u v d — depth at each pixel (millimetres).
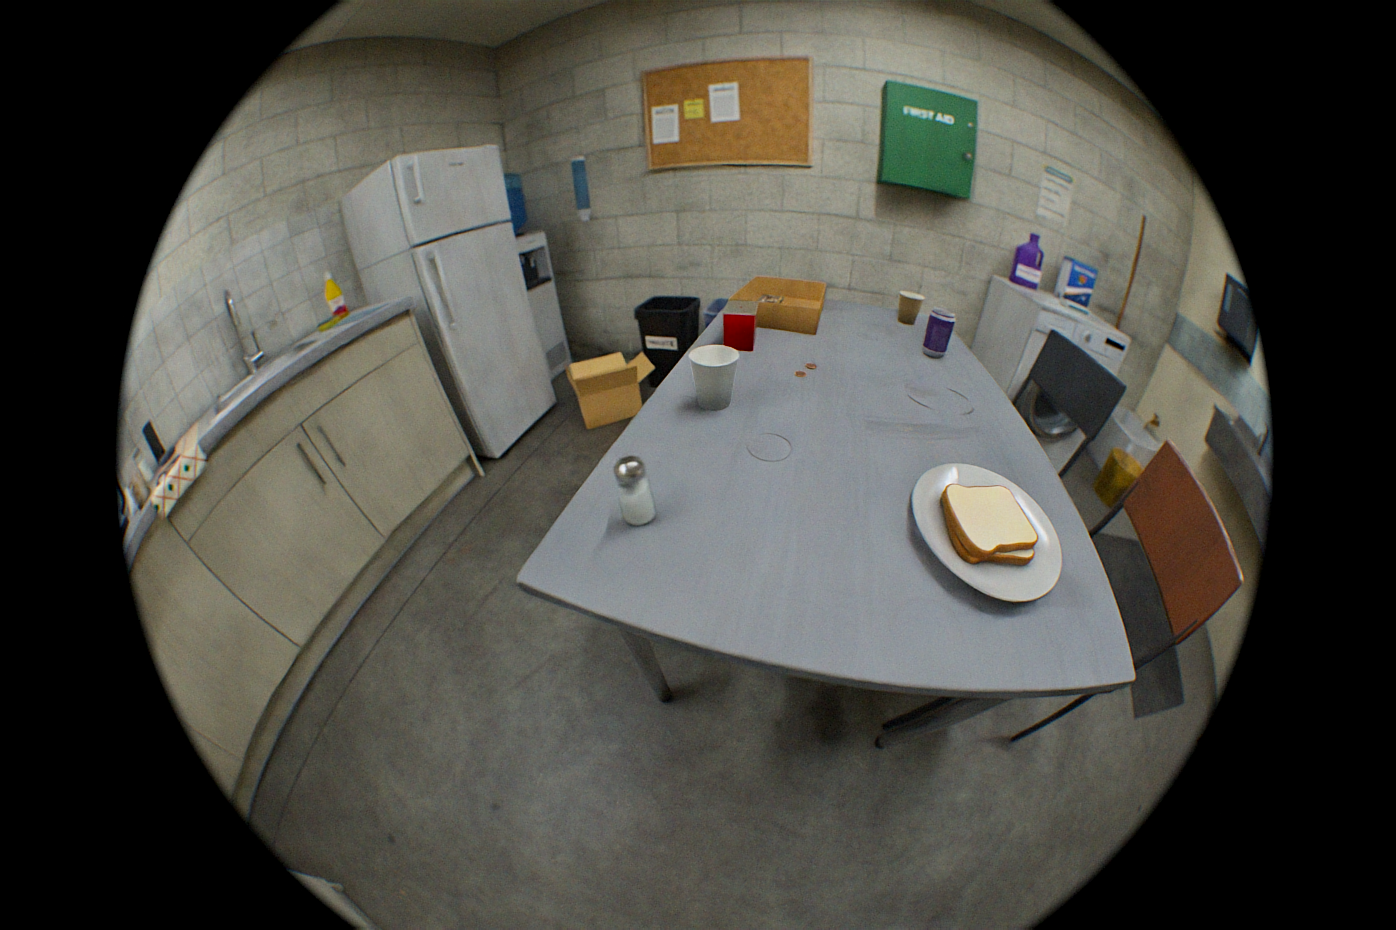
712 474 465
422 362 1145
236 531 496
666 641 311
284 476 668
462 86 1138
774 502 422
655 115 1386
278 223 634
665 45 1109
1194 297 596
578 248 2042
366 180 784
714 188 1606
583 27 1059
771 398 608
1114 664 185
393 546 1165
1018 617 267
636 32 1068
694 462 485
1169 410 980
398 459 1111
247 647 466
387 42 557
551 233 2011
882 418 551
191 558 319
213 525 414
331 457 835
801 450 495
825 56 983
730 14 926
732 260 1846
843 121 1190
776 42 993
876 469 457
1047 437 1246
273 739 457
